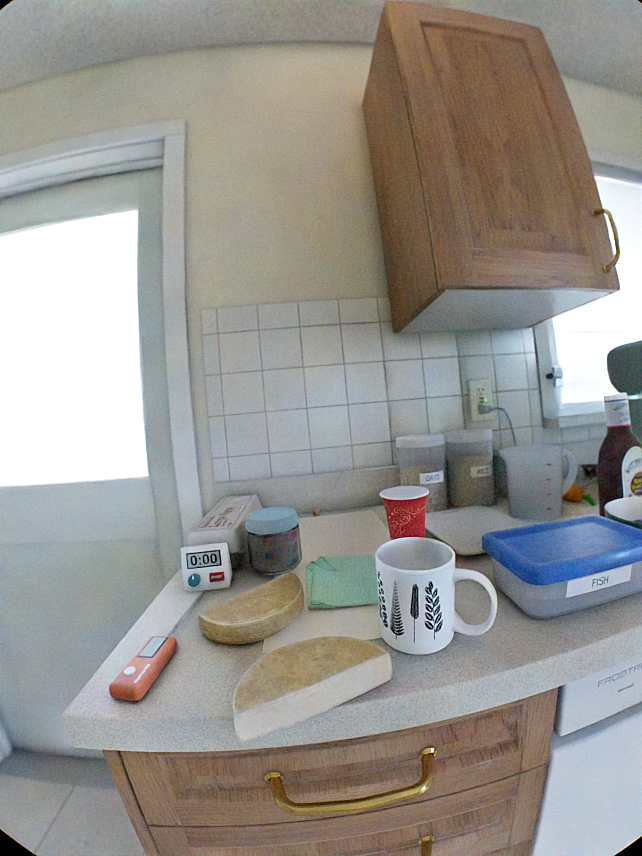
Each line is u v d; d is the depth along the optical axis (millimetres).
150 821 260
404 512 500
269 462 855
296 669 258
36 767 816
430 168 568
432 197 567
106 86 830
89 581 912
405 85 572
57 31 680
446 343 896
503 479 798
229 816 267
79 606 908
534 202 587
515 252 580
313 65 884
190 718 235
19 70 758
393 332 882
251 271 863
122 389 943
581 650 263
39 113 810
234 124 863
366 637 334
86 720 226
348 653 272
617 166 964
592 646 264
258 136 868
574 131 599
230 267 859
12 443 911
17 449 912
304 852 276
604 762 310
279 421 858
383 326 882
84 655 905
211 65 858
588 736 311
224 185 859
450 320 796
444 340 896
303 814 232
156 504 931
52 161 816
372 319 880
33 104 808
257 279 865
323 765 278
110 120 832
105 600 916
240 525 568
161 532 932
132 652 321
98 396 937
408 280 724
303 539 659
